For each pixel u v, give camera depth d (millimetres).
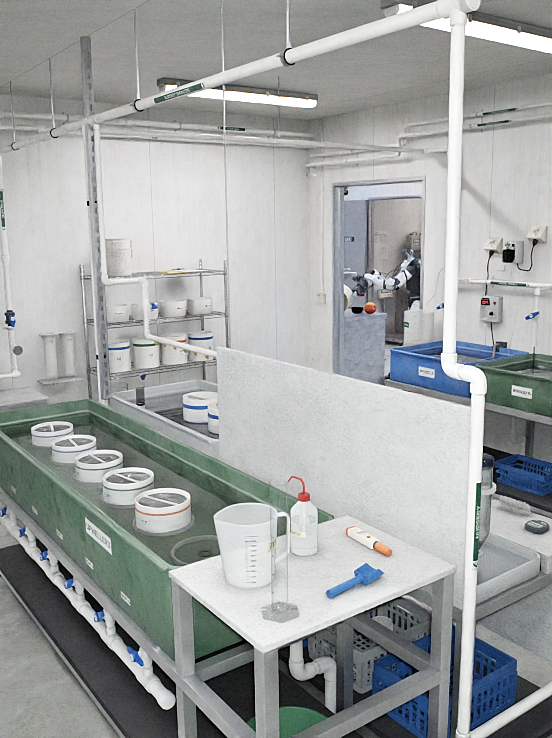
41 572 3525
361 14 3240
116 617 2322
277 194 6496
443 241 5482
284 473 2655
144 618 2170
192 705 2002
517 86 4797
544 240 4748
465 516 1969
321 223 6587
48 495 2812
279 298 6678
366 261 10375
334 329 6655
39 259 5358
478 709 2464
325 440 2432
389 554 2002
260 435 2755
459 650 2047
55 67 4215
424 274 5679
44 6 3036
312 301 6867
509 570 2121
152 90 5004
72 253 5496
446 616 1954
